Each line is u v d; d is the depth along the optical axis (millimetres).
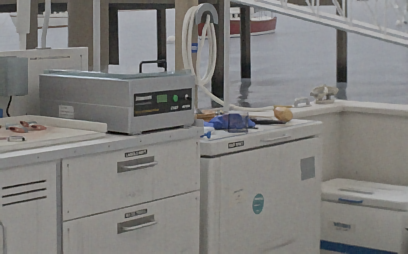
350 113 5195
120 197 2996
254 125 3750
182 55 4847
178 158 3206
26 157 2672
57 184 2784
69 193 2825
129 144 2997
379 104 5183
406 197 4588
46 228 2760
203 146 3365
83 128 3074
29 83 3415
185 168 3238
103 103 3106
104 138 3004
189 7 4918
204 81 4944
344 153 5231
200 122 3293
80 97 3175
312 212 3891
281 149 3687
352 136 5193
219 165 3386
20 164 2656
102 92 3107
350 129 5200
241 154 3484
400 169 5006
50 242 2774
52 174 2769
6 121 3163
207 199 3364
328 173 5171
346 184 4953
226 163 3416
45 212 2754
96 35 3631
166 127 3176
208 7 4890
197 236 3307
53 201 2776
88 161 2880
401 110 4957
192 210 3278
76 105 3189
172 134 3156
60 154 2772
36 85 3441
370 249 4620
